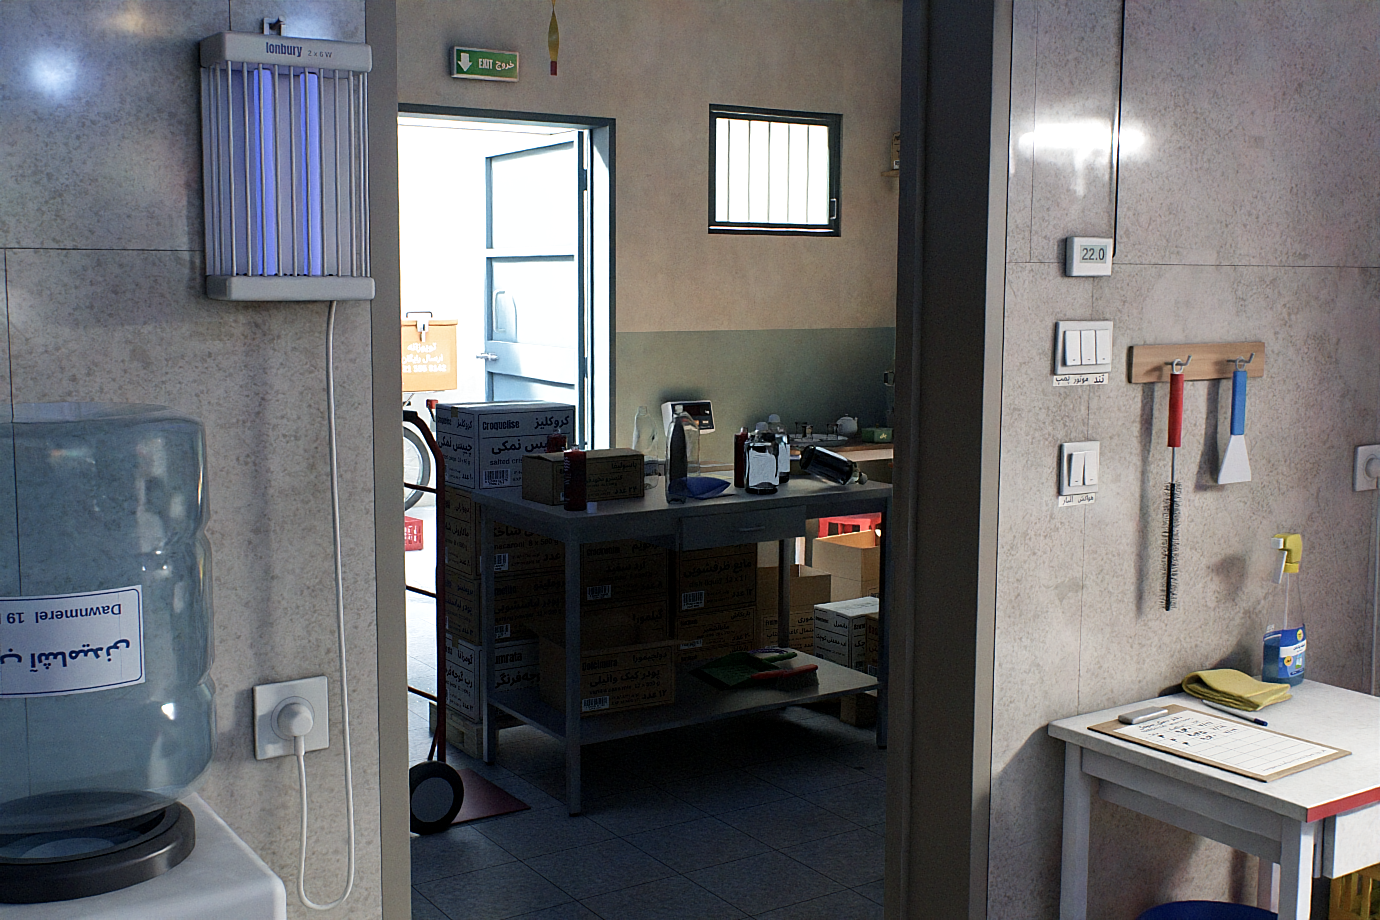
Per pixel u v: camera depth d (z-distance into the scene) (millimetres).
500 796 4342
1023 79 2229
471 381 9950
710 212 7055
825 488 4657
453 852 3934
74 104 1513
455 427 4734
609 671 4402
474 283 9893
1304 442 2696
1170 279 2454
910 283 2339
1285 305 2627
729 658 4961
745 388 7242
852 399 7615
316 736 1711
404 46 6131
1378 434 2820
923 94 2306
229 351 1623
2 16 1469
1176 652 2555
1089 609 2424
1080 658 2423
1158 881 2589
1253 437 2614
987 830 2343
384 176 1700
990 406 2257
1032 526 2333
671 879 3764
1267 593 2679
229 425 1631
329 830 1741
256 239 1620
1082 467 2362
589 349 6919
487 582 4564
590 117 6634
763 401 7308
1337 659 2818
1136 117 2372
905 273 2374
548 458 4279
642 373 6912
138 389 1575
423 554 8156
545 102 6506
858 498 4622
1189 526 2542
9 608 1234
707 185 7008
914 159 2315
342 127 1659
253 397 1642
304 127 1601
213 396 1618
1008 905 2387
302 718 1668
